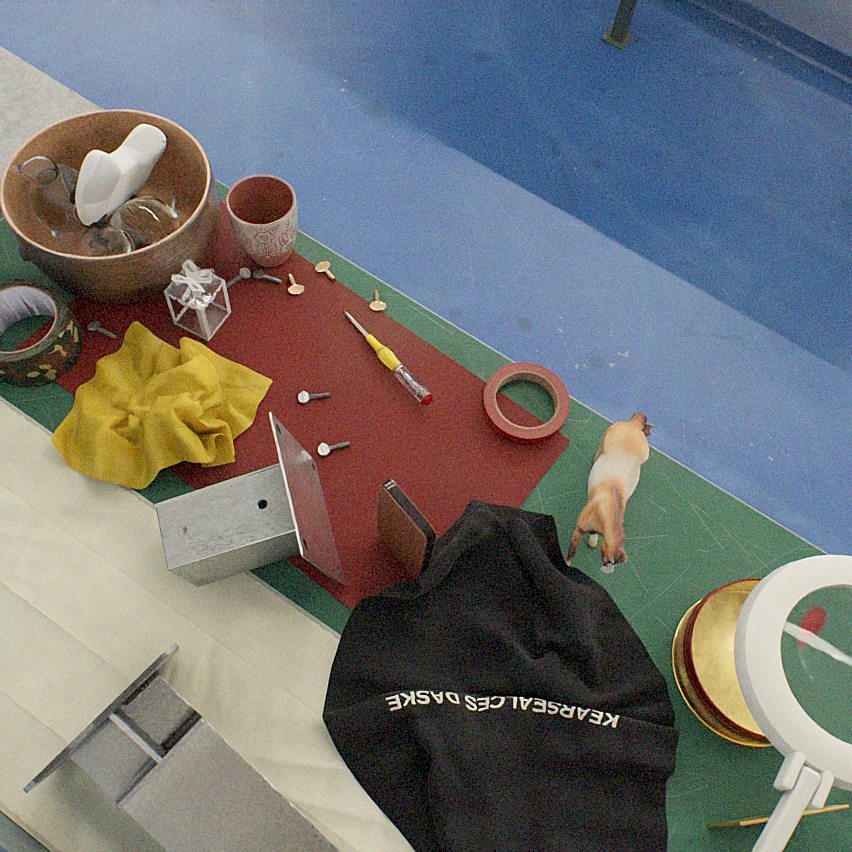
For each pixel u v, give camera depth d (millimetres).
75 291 1006
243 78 2417
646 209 2351
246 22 2515
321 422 1021
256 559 897
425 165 2342
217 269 1102
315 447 1006
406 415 1036
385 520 901
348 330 1081
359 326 1076
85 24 2448
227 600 921
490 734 855
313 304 1093
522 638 928
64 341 984
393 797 848
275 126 2351
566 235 2284
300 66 2459
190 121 2329
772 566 1000
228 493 875
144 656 887
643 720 893
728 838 866
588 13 2679
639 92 2548
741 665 669
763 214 2385
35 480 958
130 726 777
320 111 2391
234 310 1077
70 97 1207
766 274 2293
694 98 2560
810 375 2164
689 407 2088
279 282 1097
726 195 2402
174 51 2436
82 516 945
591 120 2478
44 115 1188
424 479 1002
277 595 928
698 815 873
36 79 1215
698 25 2705
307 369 1051
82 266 951
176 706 803
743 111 2556
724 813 877
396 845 834
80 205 964
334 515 972
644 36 2658
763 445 2062
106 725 782
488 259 2224
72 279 978
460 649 916
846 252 2354
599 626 941
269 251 1061
